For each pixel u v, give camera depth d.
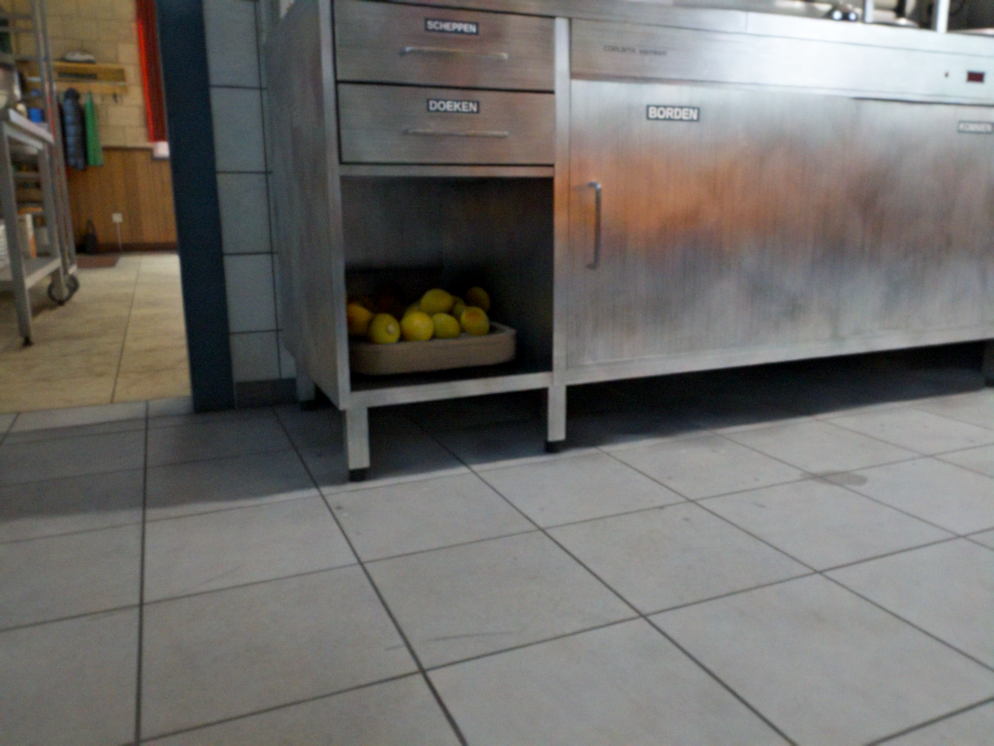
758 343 1.795
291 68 1.570
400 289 1.961
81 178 7.862
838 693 0.868
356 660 0.936
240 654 0.949
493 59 1.410
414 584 1.118
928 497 1.428
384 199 2.051
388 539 1.266
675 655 0.942
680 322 1.697
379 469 1.592
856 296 1.918
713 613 1.036
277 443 1.764
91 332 3.247
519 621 1.019
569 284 1.572
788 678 0.896
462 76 1.394
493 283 1.838
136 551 1.228
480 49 1.398
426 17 1.349
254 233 1.987
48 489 1.493
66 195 4.423
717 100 1.626
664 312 1.676
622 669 0.915
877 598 1.072
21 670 0.920
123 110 7.900
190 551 1.227
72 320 3.571
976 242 2.050
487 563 1.181
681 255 1.665
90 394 2.216
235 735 0.806
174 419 1.961
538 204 1.586
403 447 1.731
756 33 1.618
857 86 1.755
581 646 0.962
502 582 1.123
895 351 2.754
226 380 2.023
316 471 1.582
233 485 1.508
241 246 1.980
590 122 1.522
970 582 1.115
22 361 2.673
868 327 1.954
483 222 1.861
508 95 1.435
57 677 0.906
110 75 7.781
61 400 2.152
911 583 1.113
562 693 0.871
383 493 1.463
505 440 1.776
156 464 1.630
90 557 1.208
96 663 0.933
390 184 2.049
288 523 1.330
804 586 1.106
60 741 0.799
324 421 1.935
